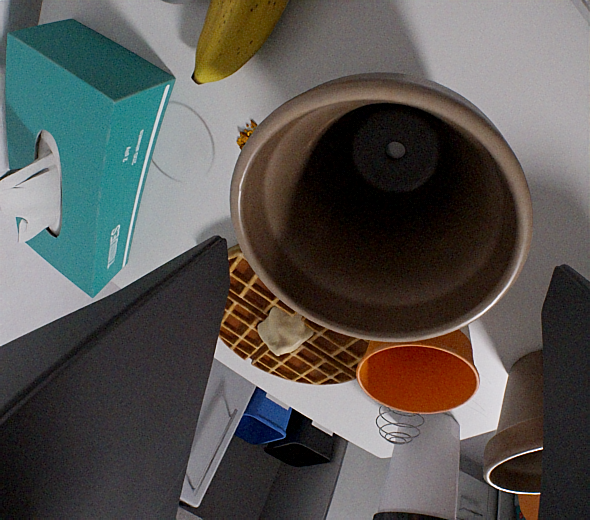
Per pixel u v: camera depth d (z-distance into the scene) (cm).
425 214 18.5
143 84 18.7
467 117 8.6
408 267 16.9
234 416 114.2
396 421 38.3
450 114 8.7
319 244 17.5
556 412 5.0
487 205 12.7
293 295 15.9
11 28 20.0
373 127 18.7
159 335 5.1
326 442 140.4
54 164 21.5
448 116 8.8
